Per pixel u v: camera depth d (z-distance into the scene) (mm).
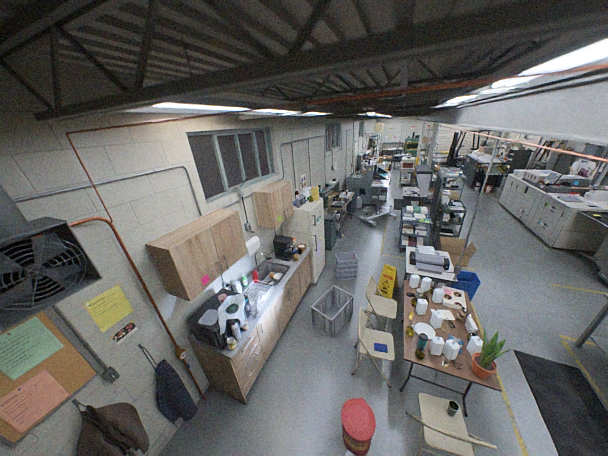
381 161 12529
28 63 1099
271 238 3572
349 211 6956
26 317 1027
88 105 793
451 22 339
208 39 1098
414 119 14134
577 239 4378
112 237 1519
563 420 2087
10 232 974
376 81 2749
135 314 1722
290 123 3717
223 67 1572
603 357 2582
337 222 6186
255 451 2046
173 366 2106
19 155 1106
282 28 993
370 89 2872
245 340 2162
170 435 2167
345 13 902
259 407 2368
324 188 5629
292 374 2659
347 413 1941
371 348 2442
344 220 6278
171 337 1983
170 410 2126
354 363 2727
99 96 1367
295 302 3409
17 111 1084
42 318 1239
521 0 304
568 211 4264
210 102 1021
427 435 1742
